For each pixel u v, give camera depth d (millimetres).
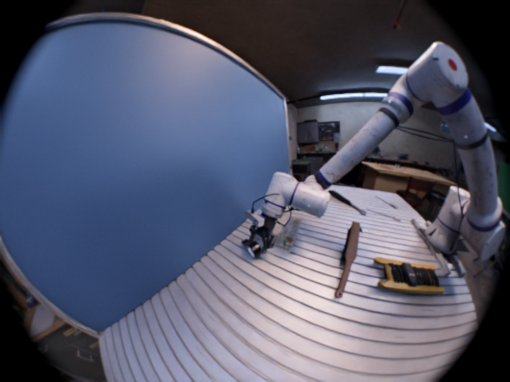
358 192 793
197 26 358
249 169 649
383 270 208
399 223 342
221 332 175
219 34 524
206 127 376
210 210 461
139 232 236
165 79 201
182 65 218
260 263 396
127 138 180
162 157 274
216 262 417
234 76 412
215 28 435
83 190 105
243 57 960
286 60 1024
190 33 156
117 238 181
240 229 616
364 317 122
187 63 227
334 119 2686
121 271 175
